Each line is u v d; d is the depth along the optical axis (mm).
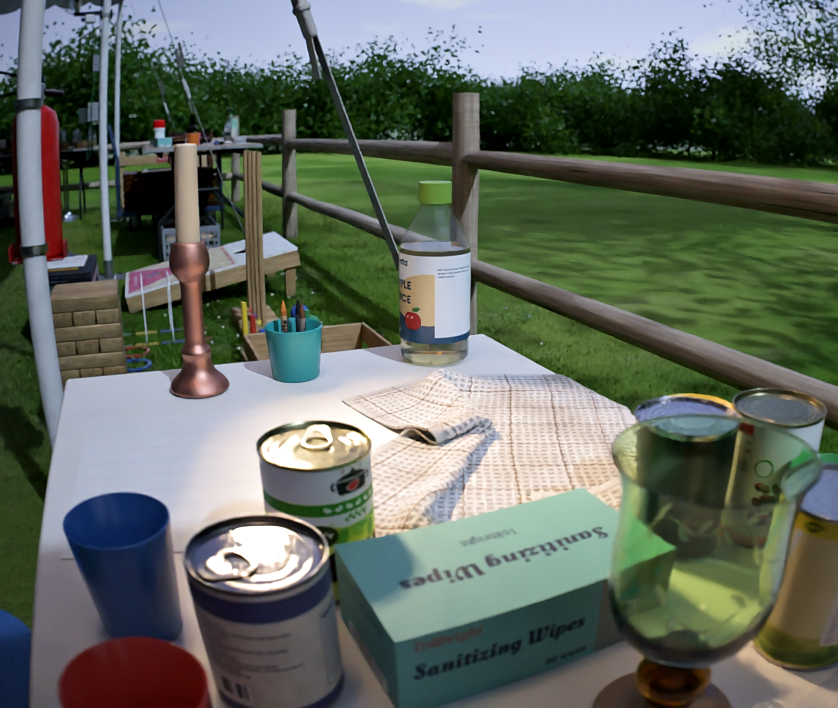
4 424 1796
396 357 957
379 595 356
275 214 6870
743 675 351
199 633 382
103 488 547
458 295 909
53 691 298
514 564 390
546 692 351
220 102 22080
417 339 911
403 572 380
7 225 6112
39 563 422
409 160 3134
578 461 649
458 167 2605
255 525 359
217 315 3166
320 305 3402
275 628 299
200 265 764
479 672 347
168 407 745
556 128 23838
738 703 327
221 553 326
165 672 266
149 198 5762
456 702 343
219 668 309
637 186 1756
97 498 383
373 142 3483
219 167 4422
